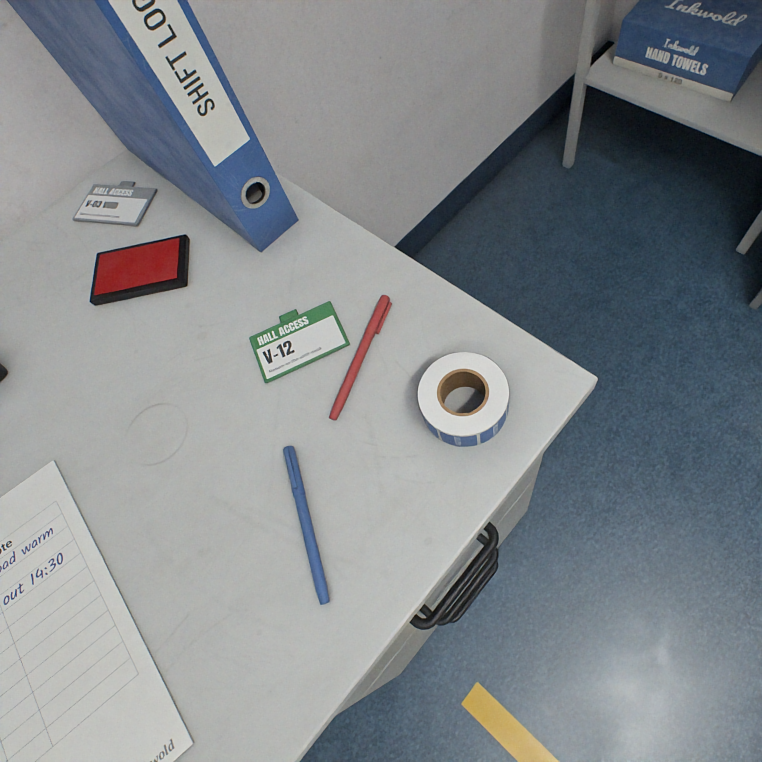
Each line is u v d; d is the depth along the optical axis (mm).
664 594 1046
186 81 418
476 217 1513
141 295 579
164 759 387
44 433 520
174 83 412
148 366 541
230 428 500
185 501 473
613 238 1430
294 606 425
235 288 572
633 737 953
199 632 424
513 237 1468
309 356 520
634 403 1223
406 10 953
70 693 413
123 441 506
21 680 421
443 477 457
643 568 1070
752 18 1153
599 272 1388
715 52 1137
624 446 1182
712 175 1487
